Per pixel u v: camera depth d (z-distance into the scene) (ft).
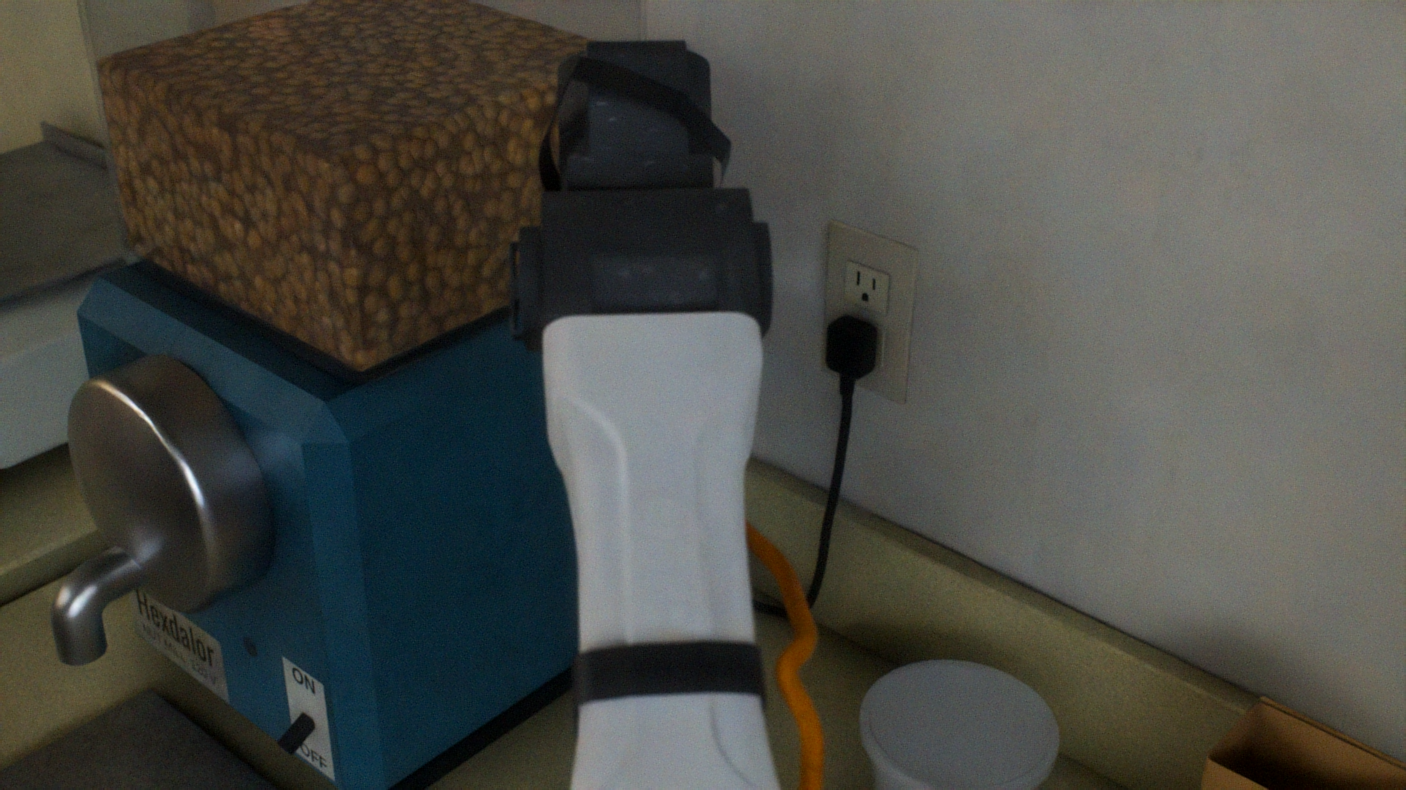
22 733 3.709
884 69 3.398
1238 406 3.131
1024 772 3.604
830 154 3.576
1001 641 3.648
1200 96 2.957
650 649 1.431
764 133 3.682
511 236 3.202
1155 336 3.196
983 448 3.585
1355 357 2.941
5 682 3.856
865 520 3.837
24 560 4.162
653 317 1.645
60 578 4.195
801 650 1.459
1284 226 2.940
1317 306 2.953
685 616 1.461
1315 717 3.270
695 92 2.003
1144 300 3.183
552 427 1.683
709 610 1.471
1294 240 2.937
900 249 3.518
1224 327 3.090
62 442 4.516
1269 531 3.185
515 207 3.184
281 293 3.111
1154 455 3.296
